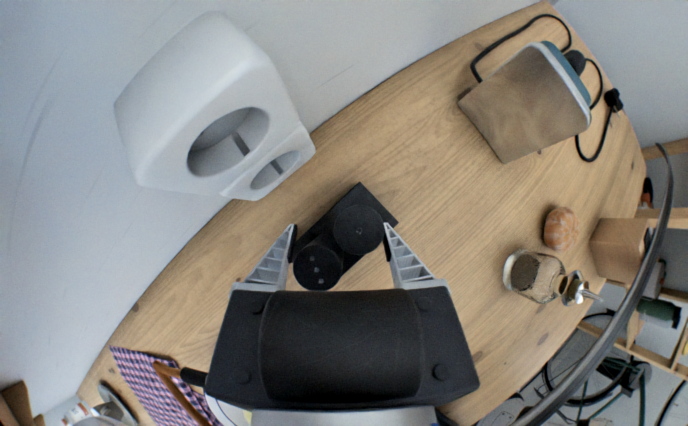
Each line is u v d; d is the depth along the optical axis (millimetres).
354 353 53
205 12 56
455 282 233
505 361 228
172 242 207
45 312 62
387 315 61
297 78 142
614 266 184
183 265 237
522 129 172
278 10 79
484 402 226
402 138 239
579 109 101
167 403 221
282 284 121
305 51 121
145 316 235
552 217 212
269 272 124
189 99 54
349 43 140
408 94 240
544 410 116
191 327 234
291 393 50
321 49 128
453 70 241
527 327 230
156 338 234
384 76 234
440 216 236
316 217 237
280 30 92
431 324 75
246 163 109
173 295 236
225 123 96
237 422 192
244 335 70
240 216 238
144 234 149
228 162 103
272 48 101
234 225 237
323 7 93
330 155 239
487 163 237
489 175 237
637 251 132
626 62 229
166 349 233
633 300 113
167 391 222
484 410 225
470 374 57
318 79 160
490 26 243
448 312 79
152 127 54
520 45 242
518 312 231
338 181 238
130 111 55
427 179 237
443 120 239
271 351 53
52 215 52
